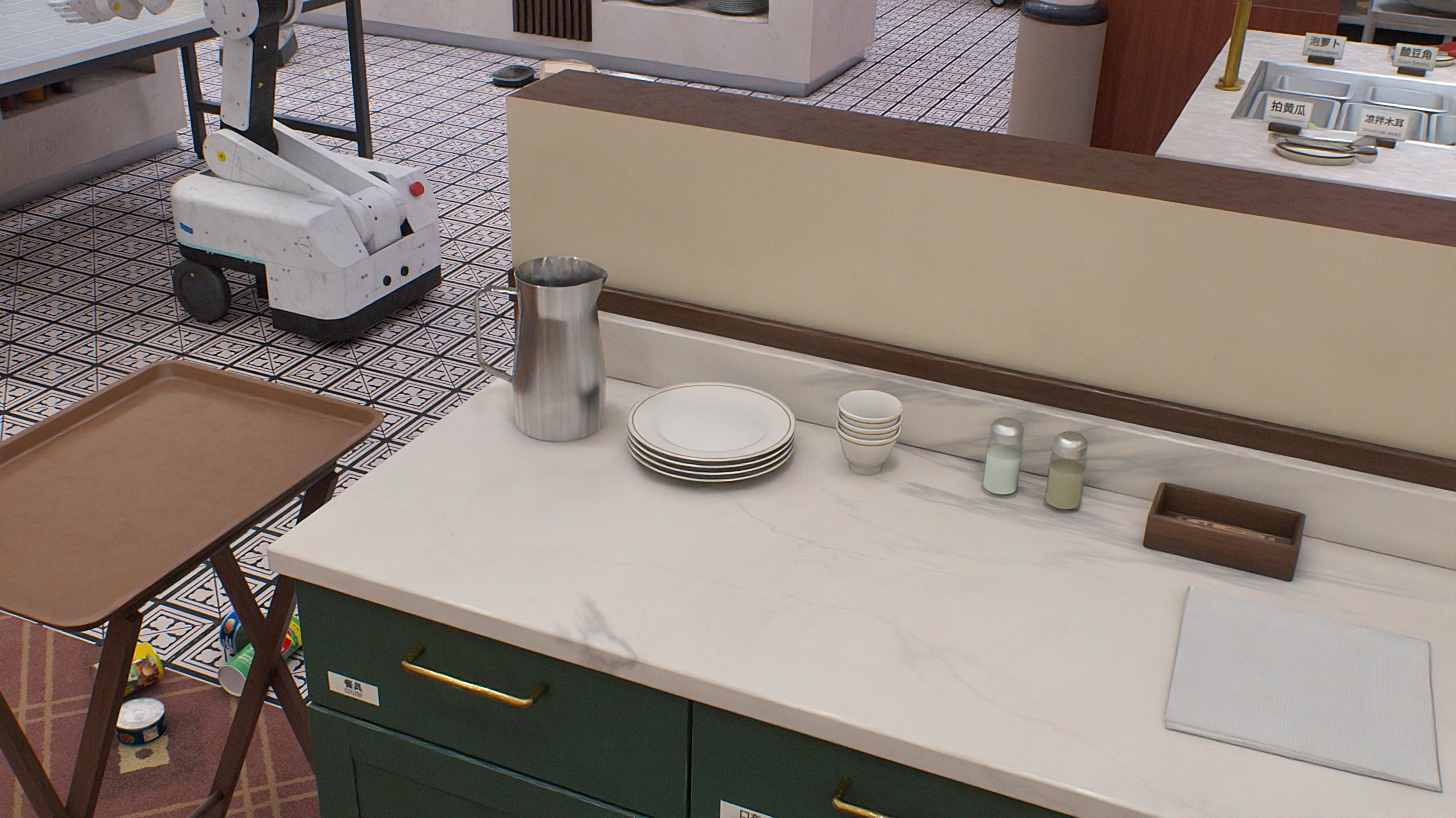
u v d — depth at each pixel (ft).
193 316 13.771
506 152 18.533
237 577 7.115
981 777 4.130
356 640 5.010
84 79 17.285
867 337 5.713
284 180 13.287
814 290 5.723
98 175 17.274
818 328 5.784
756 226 5.713
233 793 7.780
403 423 12.129
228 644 9.224
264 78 13.316
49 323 13.630
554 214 6.066
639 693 4.579
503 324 13.925
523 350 5.542
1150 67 17.556
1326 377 5.062
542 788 4.916
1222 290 5.085
